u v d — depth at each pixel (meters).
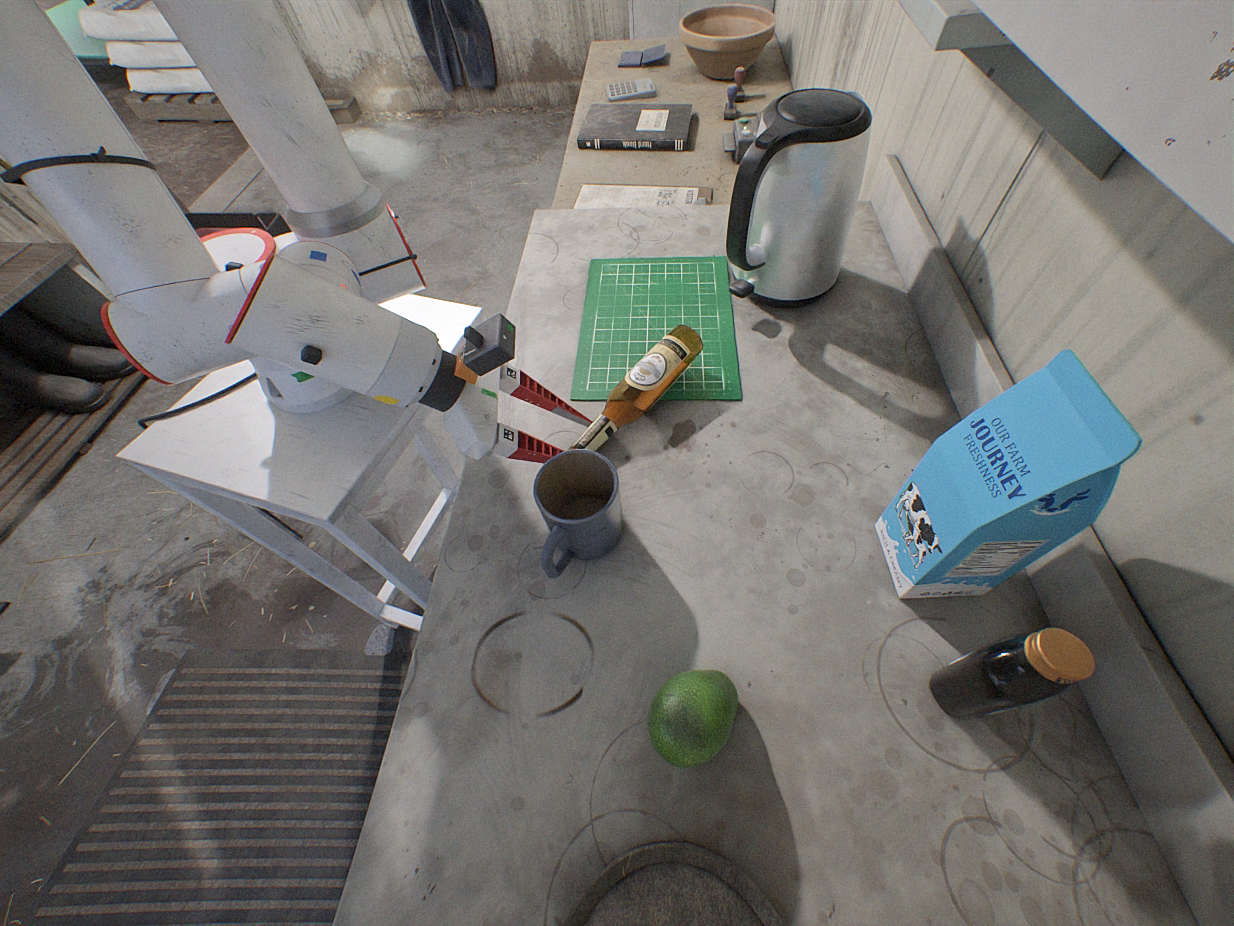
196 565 1.560
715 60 1.540
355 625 1.424
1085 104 0.181
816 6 1.327
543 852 0.410
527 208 2.624
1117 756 0.425
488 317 2.147
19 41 0.396
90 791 1.247
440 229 2.556
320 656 1.377
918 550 0.464
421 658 0.501
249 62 0.504
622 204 1.219
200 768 1.249
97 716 1.338
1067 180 0.493
